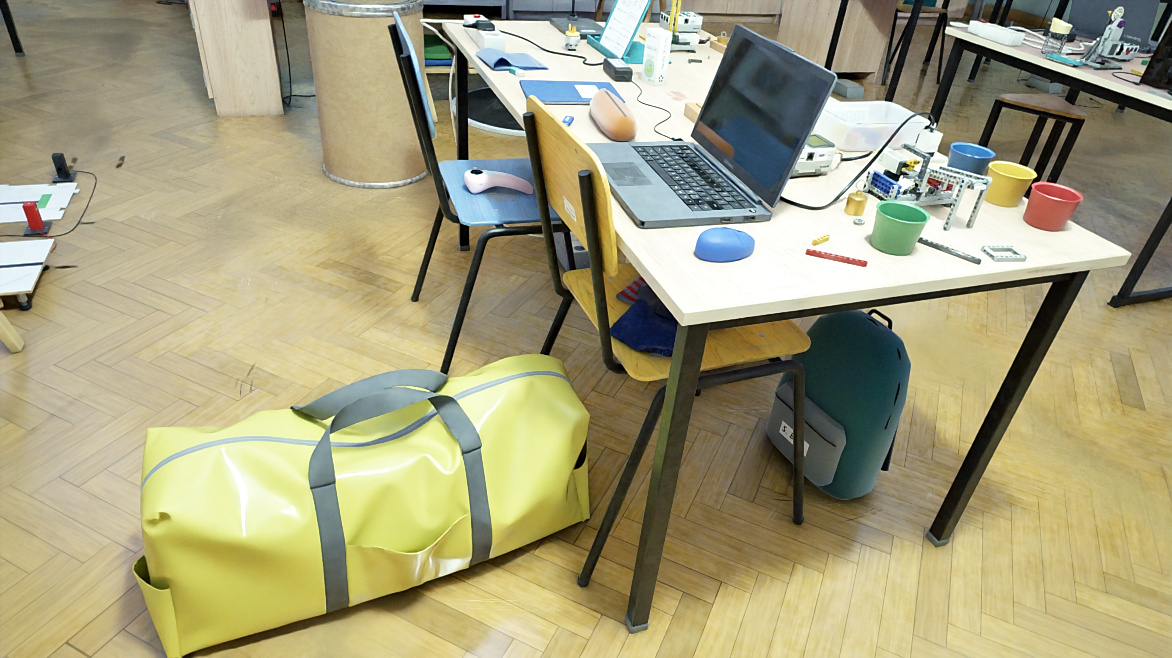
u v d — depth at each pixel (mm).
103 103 3365
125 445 1632
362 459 1250
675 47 2035
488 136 3437
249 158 2992
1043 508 1714
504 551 1425
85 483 1534
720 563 1503
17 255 2100
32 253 2116
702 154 1345
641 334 1309
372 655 1275
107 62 3866
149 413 1722
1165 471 1861
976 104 4659
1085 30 2799
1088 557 1601
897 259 1092
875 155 1231
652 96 1678
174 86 3642
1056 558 1591
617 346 1319
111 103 3374
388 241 2512
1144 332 2437
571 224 1255
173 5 5014
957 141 3987
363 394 1272
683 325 931
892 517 1650
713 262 1034
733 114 1277
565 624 1357
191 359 1899
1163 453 1920
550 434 1365
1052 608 1481
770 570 1499
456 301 2236
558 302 2281
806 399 1651
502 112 3685
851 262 1063
